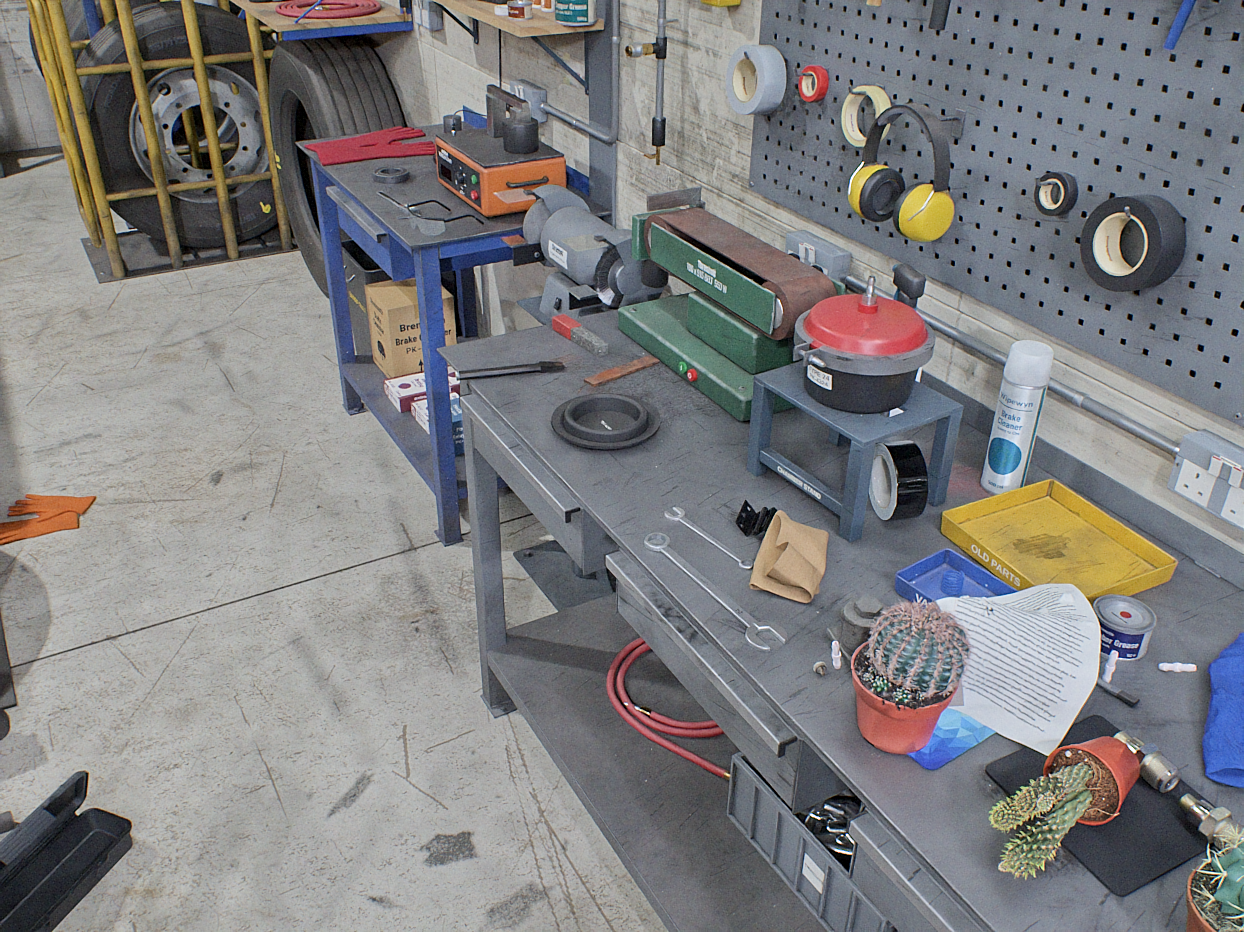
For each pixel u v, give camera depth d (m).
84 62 4.550
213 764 2.428
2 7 6.001
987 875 1.126
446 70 3.635
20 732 2.501
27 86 6.228
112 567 3.026
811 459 1.816
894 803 1.204
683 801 2.126
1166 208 1.440
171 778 2.392
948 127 1.768
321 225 3.457
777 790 1.450
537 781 2.398
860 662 1.256
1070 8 1.521
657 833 2.060
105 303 4.535
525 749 2.477
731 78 2.132
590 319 2.277
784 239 2.263
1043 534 1.635
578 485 1.739
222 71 4.736
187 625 2.824
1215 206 1.410
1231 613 1.490
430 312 2.763
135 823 2.288
